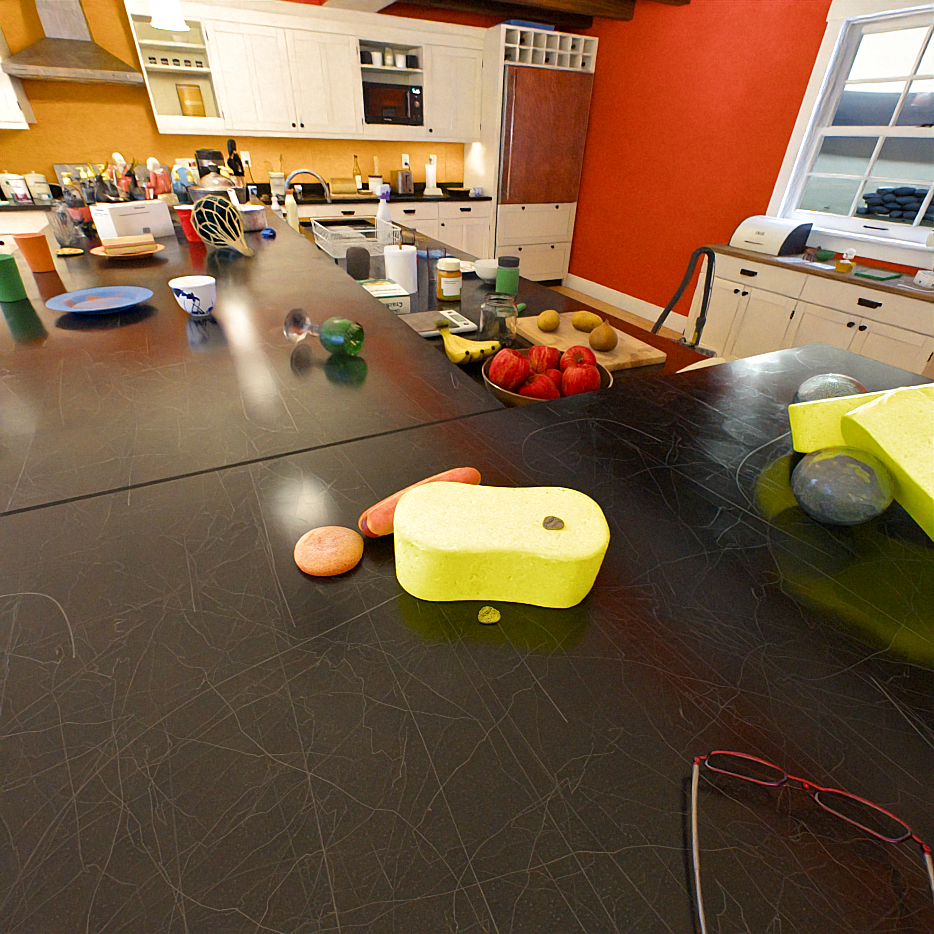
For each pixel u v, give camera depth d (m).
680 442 0.678
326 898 0.264
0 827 0.286
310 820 0.294
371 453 0.632
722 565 0.482
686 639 0.409
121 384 0.777
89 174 2.445
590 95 4.551
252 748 0.327
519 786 0.312
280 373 0.830
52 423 0.670
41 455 0.605
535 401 0.881
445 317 1.456
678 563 0.483
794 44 3.076
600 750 0.332
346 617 0.417
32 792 0.301
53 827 0.287
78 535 0.490
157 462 0.600
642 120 4.192
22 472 0.575
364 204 4.243
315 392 0.774
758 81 3.310
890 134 2.797
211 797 0.302
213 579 0.448
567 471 0.611
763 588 0.459
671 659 0.392
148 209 1.749
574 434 0.688
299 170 2.565
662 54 3.890
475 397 0.776
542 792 0.310
